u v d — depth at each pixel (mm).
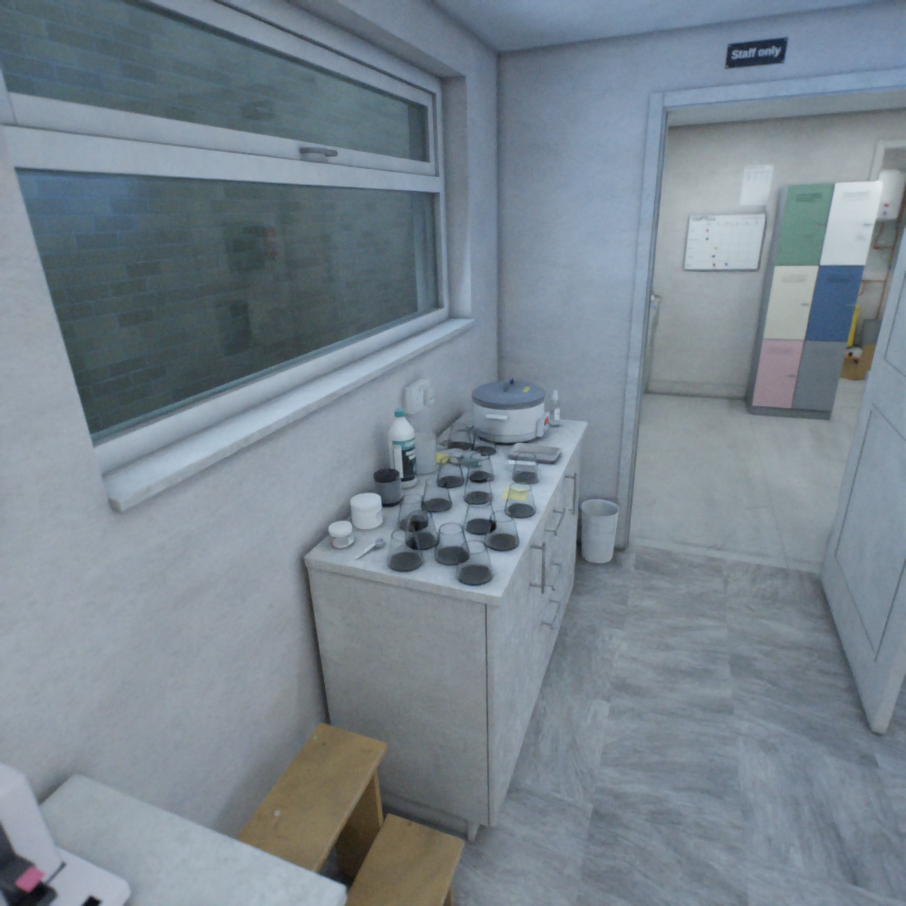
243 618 1308
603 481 2986
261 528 1334
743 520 3317
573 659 2330
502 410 2070
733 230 4937
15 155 863
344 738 1408
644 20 2100
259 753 1418
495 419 2092
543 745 1959
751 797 1763
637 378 2726
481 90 2331
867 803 1734
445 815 1683
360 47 1676
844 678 2192
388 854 1394
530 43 2336
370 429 1769
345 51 1610
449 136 2270
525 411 2078
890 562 1957
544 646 2048
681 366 5494
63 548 893
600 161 2467
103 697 988
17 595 836
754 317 5127
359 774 1315
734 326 5210
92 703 970
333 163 1641
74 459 894
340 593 1481
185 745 1181
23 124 883
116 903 727
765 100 2194
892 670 1858
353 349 1818
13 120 870
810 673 2221
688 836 1660
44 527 862
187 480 1111
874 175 4474
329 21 1523
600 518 2848
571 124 2456
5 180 764
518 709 1725
